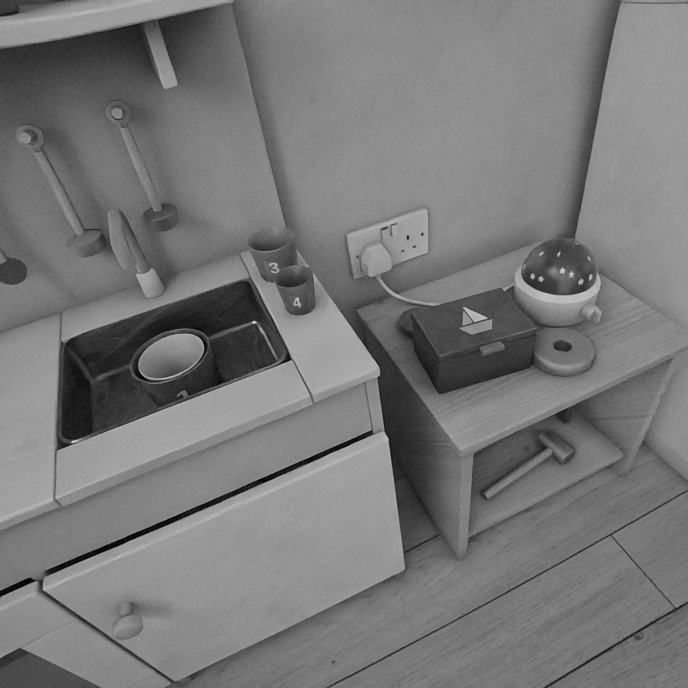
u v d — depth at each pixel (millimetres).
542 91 770
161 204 584
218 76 552
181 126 567
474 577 843
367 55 635
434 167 776
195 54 530
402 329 774
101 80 509
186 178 604
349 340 525
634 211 812
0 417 506
